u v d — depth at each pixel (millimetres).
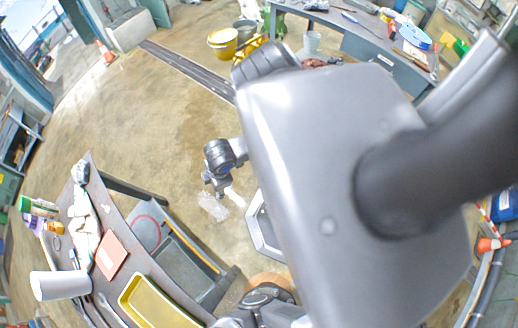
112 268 341
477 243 872
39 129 1380
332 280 95
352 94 154
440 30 1546
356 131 138
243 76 244
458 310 617
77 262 327
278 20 1606
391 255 99
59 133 1385
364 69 170
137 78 1643
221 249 1026
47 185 1100
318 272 99
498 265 530
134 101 1503
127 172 1211
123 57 1867
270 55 224
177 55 1764
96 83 1689
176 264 786
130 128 1375
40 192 1052
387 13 702
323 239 107
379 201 88
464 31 1200
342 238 106
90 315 250
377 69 172
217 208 1130
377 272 95
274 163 129
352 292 91
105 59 1769
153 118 1411
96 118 1441
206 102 1465
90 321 231
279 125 139
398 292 86
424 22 1948
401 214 72
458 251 91
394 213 77
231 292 913
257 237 850
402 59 599
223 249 1026
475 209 1037
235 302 884
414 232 73
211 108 1439
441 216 50
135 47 1945
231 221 1099
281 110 145
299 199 117
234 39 1480
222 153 416
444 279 83
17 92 734
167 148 1296
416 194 60
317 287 96
